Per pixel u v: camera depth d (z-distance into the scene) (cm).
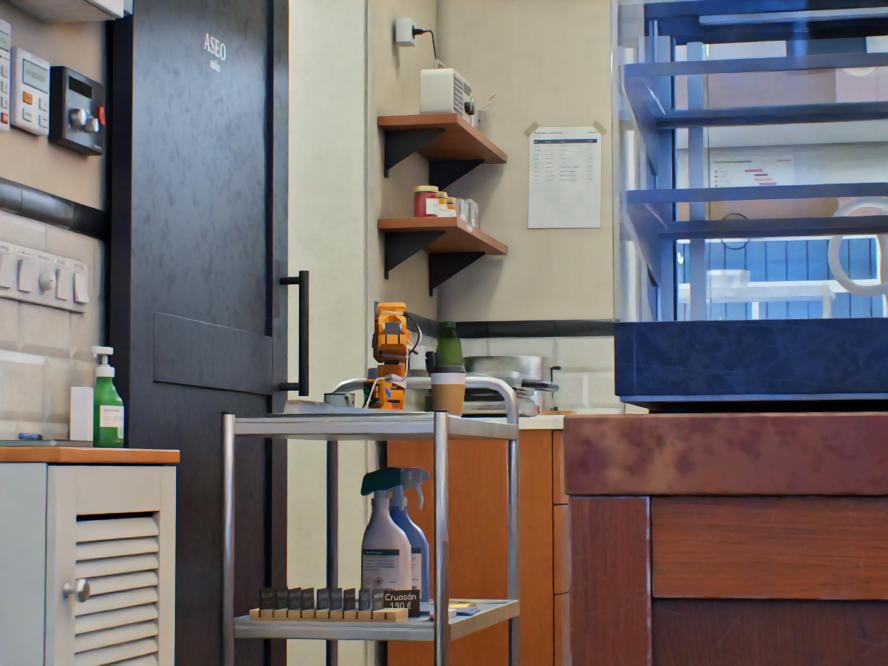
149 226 344.3
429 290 582.2
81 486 288.2
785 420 194.4
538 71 592.4
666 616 197.6
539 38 593.2
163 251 353.6
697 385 197.5
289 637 345.5
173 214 359.0
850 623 193.7
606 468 197.8
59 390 320.1
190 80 369.3
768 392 196.0
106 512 297.2
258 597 402.7
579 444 198.6
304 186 513.9
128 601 305.8
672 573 196.8
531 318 587.0
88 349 332.1
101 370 323.8
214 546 377.1
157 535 319.1
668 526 197.2
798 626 194.8
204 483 372.3
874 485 192.1
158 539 319.0
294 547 506.8
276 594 353.3
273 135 415.7
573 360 583.3
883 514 192.9
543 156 589.9
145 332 341.4
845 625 193.8
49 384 316.6
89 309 332.9
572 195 587.1
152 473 316.2
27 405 308.1
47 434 315.2
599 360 581.6
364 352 507.7
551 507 506.1
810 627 194.5
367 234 511.3
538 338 586.3
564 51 591.2
